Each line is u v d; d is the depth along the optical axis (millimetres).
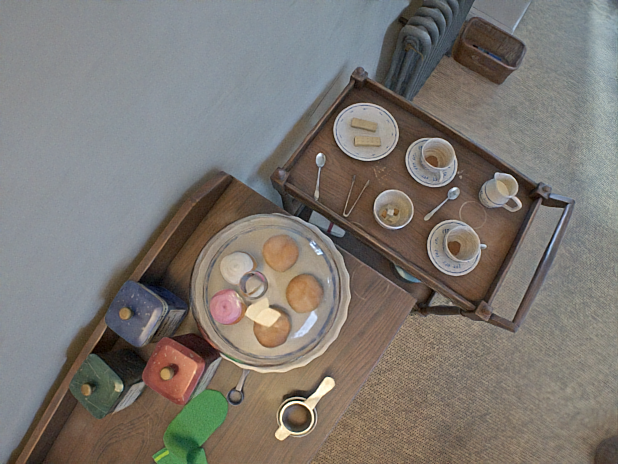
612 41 1845
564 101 1729
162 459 578
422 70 1250
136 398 591
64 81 284
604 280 1514
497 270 833
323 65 841
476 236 783
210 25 417
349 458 1367
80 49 278
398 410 1409
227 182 677
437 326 1482
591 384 1409
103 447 583
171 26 362
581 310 1485
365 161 895
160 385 493
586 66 1790
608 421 1367
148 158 479
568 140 1675
